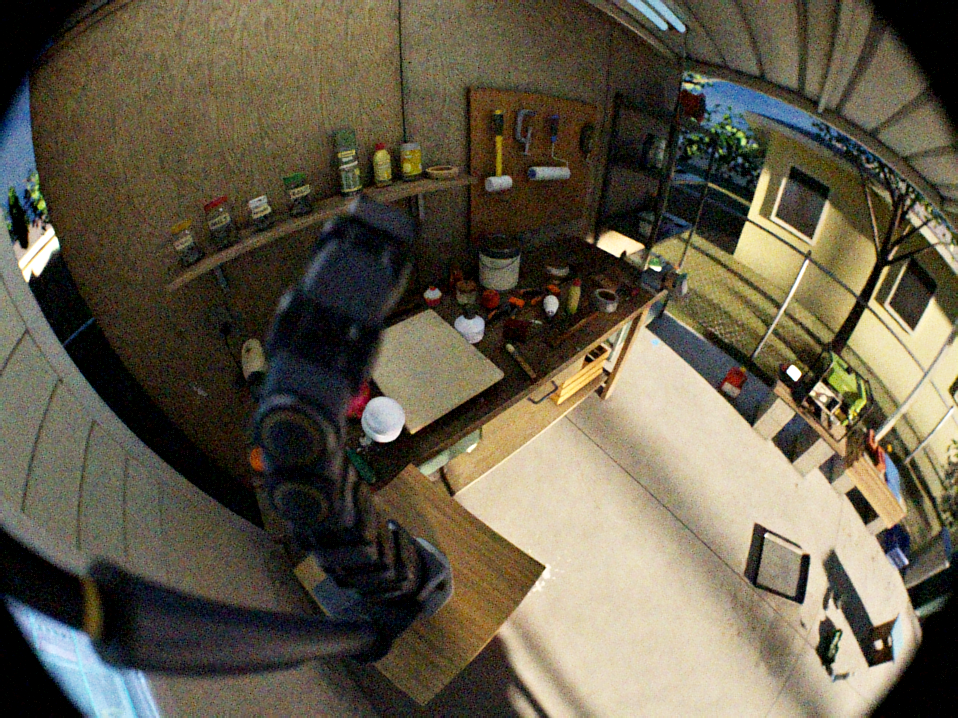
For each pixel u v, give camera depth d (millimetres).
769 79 793
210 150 477
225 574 612
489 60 771
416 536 551
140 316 541
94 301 391
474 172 1031
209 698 178
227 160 528
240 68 385
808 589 722
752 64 750
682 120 1006
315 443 164
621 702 660
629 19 885
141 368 600
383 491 620
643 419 1815
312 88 552
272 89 485
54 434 176
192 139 421
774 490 1301
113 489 324
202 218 567
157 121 314
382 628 287
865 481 843
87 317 885
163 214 472
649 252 1549
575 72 973
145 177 376
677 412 1840
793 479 1315
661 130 1606
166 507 520
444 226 1133
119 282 445
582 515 1400
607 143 1382
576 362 1101
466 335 992
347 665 823
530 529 1363
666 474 1523
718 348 2318
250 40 345
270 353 148
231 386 896
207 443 914
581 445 1703
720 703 466
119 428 436
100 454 323
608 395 1933
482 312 1142
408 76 683
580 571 1189
